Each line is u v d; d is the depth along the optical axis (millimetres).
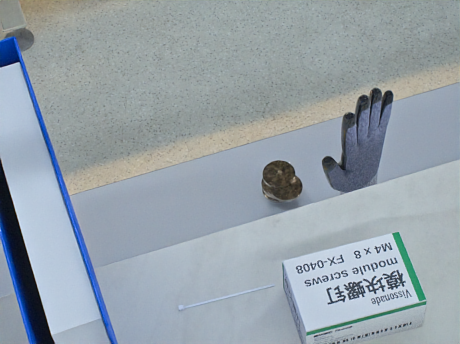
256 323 1109
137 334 1110
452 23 2904
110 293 1138
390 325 1077
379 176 1707
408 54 2854
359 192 1190
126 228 1680
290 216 1178
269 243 1161
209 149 2720
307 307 1055
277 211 1681
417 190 1187
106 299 1134
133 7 3000
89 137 2762
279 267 1144
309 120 2753
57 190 839
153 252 1163
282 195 1667
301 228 1169
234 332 1105
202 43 2914
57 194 837
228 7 2981
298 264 1081
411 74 2816
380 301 1054
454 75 2807
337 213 1177
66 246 811
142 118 2786
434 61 2836
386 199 1183
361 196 1187
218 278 1141
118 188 1722
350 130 1486
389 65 2837
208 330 1108
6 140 869
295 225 1171
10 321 1126
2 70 910
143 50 2912
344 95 2791
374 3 2959
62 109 2816
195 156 2711
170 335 1107
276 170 1687
